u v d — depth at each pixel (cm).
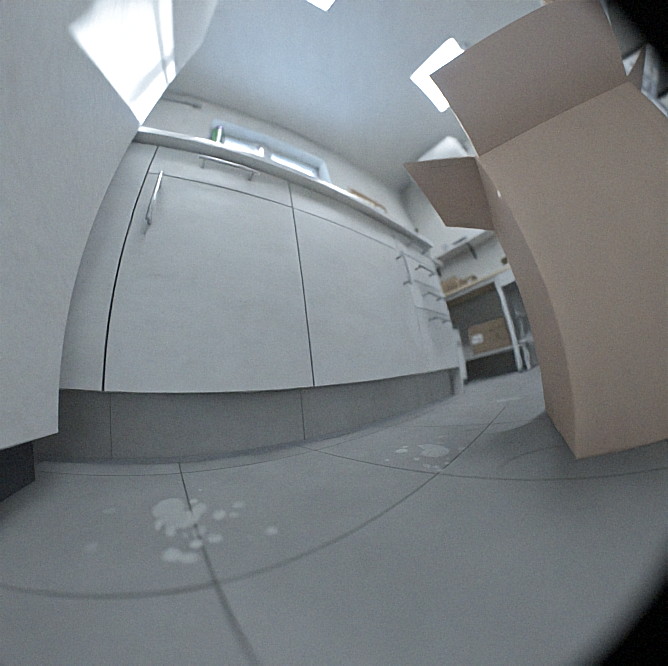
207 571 11.8
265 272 59.6
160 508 21.7
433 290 108.4
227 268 54.7
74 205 25.5
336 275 72.3
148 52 27.2
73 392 36.4
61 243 24.2
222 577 11.3
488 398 67.9
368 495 23.5
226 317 51.1
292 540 16.3
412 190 269.0
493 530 10.1
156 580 9.9
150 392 39.3
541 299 21.1
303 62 130.6
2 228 11.5
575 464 11.2
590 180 10.9
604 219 10.4
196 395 49.1
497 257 176.3
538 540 6.6
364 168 251.3
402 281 92.9
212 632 6.2
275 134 185.5
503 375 141.1
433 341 93.0
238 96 159.5
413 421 63.7
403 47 105.6
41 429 19.6
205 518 20.5
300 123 193.3
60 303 26.6
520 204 19.8
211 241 54.7
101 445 36.2
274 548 15.2
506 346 140.1
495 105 16.7
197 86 143.0
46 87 9.4
